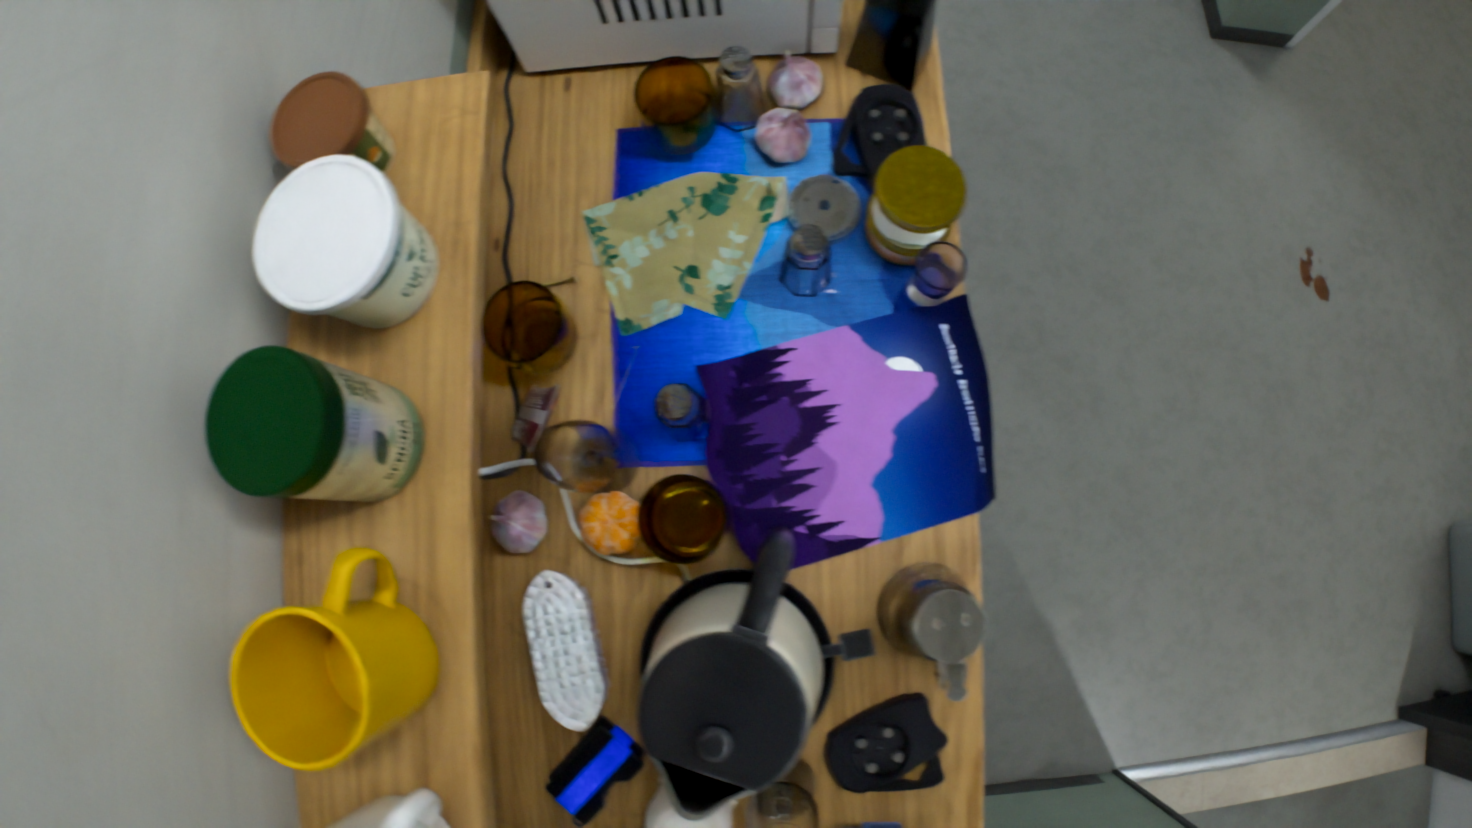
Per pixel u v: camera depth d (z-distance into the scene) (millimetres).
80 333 283
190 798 331
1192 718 1533
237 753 376
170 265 344
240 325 406
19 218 243
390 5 573
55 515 266
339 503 443
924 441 757
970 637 615
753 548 739
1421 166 1649
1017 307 1633
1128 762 1528
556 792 718
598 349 775
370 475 394
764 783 519
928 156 667
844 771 706
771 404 764
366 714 339
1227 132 1666
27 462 252
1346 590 1549
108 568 296
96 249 291
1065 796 1421
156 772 310
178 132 342
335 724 395
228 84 380
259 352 340
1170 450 1594
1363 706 1519
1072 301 1631
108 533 298
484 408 772
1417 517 1560
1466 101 1667
